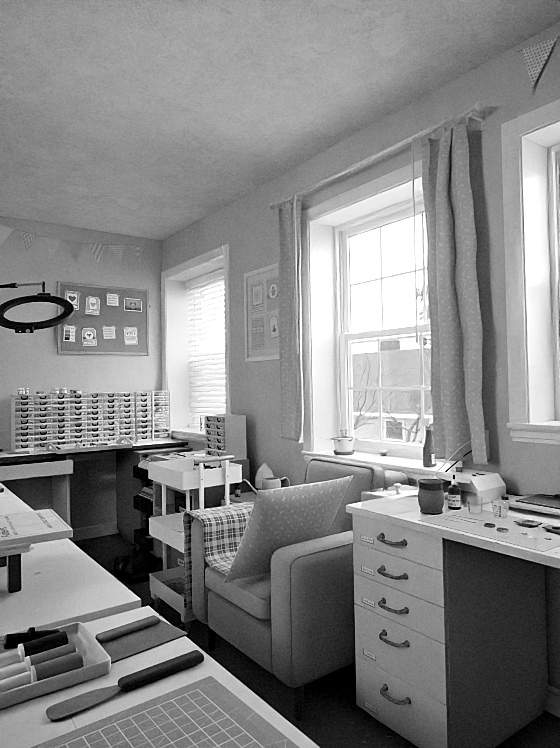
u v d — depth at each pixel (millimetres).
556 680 1899
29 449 3791
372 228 2942
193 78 2203
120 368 4402
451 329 2112
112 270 4387
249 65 2120
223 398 4239
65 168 3086
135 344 4472
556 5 1810
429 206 2219
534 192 2047
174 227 4274
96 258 4298
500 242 2074
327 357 3067
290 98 2371
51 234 4118
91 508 4232
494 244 2095
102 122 2557
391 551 1756
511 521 1637
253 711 447
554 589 1905
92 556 3755
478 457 2043
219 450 3289
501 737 1753
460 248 2108
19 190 3417
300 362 2868
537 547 1379
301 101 2397
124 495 4156
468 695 1642
